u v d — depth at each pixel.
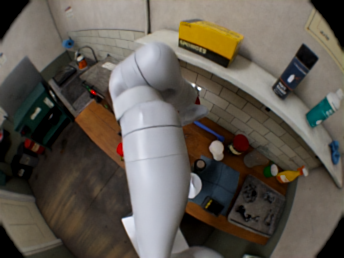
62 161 1.459
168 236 0.081
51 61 1.136
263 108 0.483
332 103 0.127
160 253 0.073
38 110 1.033
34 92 0.991
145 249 0.079
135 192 0.099
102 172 1.461
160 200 0.090
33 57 0.786
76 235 0.981
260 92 0.282
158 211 0.087
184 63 0.578
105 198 1.310
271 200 0.535
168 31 0.440
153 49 0.114
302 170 0.435
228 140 0.759
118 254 0.960
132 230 0.587
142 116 0.108
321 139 0.226
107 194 1.337
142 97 0.121
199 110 0.278
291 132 0.437
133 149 0.104
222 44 0.260
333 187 0.178
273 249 0.328
